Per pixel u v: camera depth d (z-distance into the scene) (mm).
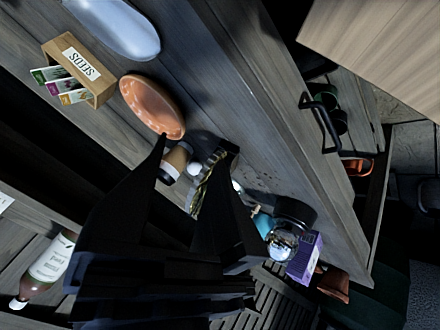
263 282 1134
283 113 267
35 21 362
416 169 1058
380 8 119
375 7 120
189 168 490
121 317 60
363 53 146
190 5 174
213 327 928
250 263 108
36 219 485
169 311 66
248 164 378
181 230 799
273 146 289
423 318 1163
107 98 437
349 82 691
